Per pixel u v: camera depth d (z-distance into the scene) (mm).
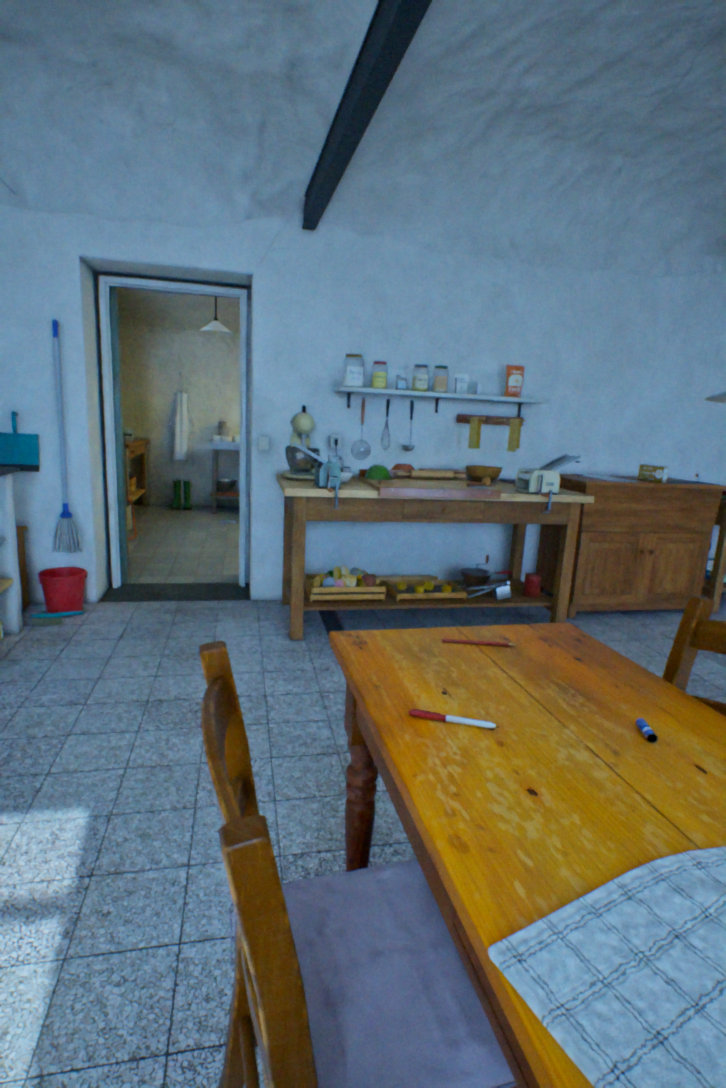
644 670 1130
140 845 1683
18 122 2951
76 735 2228
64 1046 1145
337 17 2090
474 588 3658
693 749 853
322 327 3667
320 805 1897
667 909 557
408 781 742
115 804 1851
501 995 485
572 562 3545
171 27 2386
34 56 2613
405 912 872
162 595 3966
